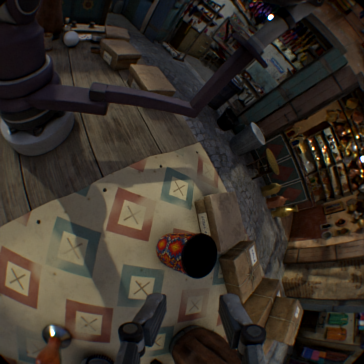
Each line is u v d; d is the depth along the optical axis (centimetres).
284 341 14.4
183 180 36.5
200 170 41.4
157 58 196.5
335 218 192.4
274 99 160.7
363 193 156.0
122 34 35.0
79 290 15.6
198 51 288.4
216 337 17.3
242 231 33.3
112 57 31.7
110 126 29.5
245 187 199.6
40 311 9.5
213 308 28.0
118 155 28.7
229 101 243.0
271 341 21.7
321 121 222.0
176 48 256.6
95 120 27.6
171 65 212.0
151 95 20.2
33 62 7.5
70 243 18.0
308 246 199.7
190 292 26.8
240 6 160.0
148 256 25.2
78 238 19.1
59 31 21.5
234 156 209.9
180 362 12.6
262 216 207.0
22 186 15.0
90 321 13.9
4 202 11.9
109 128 29.2
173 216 31.5
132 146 31.4
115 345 13.5
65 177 20.9
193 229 33.3
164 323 20.7
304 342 162.4
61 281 14.4
